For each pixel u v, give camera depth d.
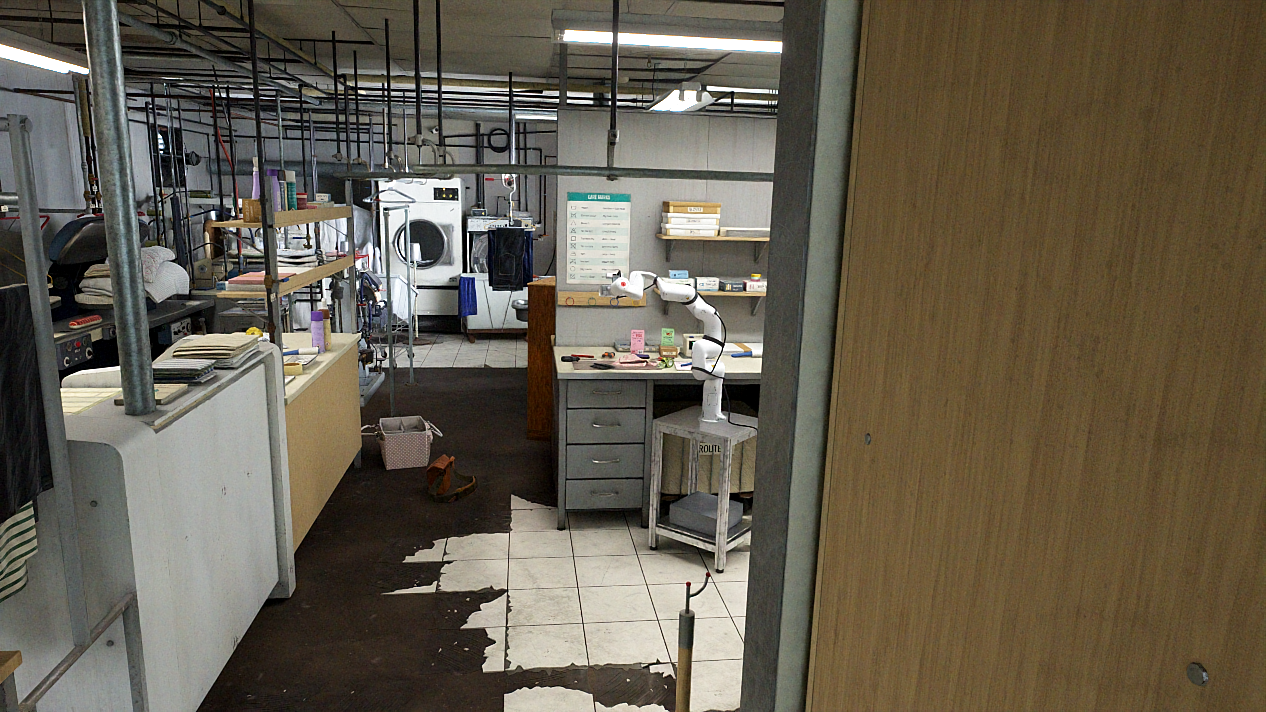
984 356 0.402
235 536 3.022
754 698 0.714
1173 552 0.285
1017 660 0.375
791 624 0.658
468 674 3.123
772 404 0.663
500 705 2.939
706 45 3.669
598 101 7.210
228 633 2.950
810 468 0.632
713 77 6.639
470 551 4.171
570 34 3.488
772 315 0.664
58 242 6.054
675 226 4.690
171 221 8.615
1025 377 0.369
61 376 6.604
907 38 0.482
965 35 0.419
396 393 7.344
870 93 0.533
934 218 0.451
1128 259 0.306
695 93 4.954
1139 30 0.301
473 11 4.361
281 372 3.464
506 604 3.661
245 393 3.131
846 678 0.572
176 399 2.501
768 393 0.674
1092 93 0.326
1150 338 0.296
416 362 8.678
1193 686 0.277
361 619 3.485
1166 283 0.288
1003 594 0.386
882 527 0.515
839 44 0.567
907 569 0.482
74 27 5.193
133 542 2.144
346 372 4.898
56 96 7.232
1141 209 0.300
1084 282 0.330
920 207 0.466
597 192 4.814
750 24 3.586
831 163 0.583
